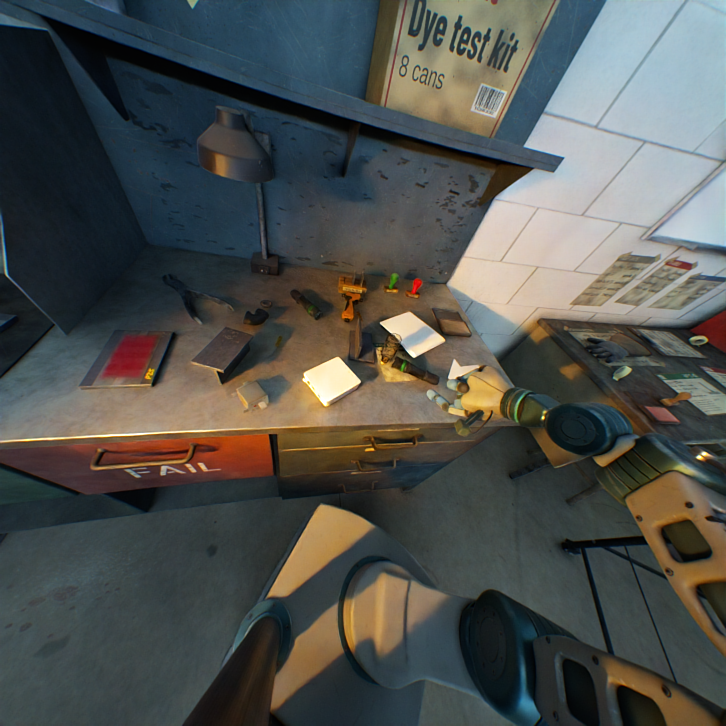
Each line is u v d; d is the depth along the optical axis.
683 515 0.243
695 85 0.739
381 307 0.870
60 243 0.529
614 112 0.751
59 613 0.879
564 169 0.840
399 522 1.249
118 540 1.011
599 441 0.313
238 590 0.985
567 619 1.158
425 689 0.934
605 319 1.478
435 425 0.607
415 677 0.373
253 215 0.788
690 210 1.011
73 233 0.558
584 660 0.262
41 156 0.496
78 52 0.483
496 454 1.628
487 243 0.998
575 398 1.209
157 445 0.526
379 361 0.690
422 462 0.914
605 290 1.291
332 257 0.925
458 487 1.430
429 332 0.783
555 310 1.358
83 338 0.548
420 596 0.429
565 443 0.342
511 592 1.172
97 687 0.807
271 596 0.448
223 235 0.821
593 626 1.165
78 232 0.569
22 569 0.925
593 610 1.203
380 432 0.642
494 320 1.354
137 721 0.785
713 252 1.126
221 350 0.529
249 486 1.079
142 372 0.513
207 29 0.533
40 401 0.452
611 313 1.445
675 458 0.265
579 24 0.602
